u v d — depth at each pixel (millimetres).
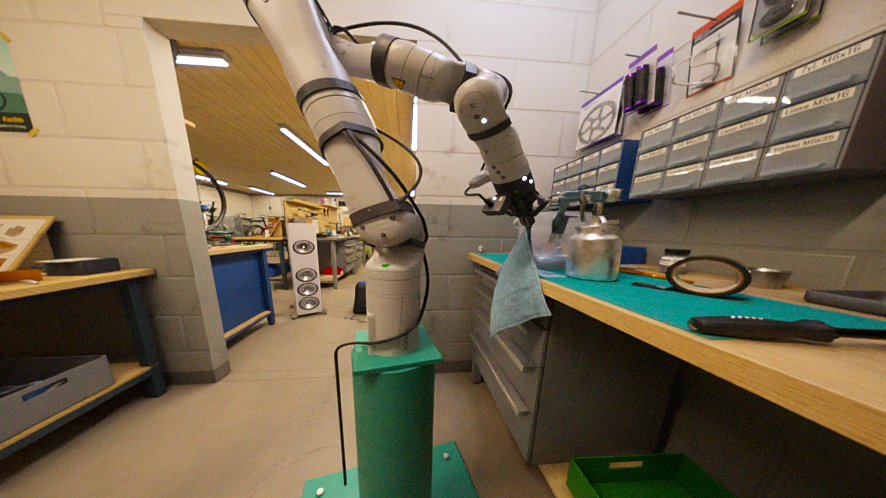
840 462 410
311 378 1179
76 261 811
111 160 898
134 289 944
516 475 721
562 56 958
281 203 8120
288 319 1944
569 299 395
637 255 729
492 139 364
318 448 803
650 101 682
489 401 1033
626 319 292
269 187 6828
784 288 431
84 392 802
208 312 1090
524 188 433
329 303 2375
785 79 388
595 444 632
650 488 570
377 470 379
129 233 959
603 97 853
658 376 600
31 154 872
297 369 1253
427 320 1160
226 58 1619
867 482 386
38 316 996
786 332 209
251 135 3028
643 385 602
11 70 814
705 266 596
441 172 1014
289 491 670
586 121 934
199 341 1082
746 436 524
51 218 898
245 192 7712
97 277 810
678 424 656
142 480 695
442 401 1030
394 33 890
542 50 947
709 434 589
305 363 1310
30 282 690
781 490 475
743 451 529
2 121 842
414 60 310
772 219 487
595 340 559
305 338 1609
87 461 750
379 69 328
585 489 513
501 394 794
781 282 417
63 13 795
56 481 690
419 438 385
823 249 428
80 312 1008
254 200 8045
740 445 534
